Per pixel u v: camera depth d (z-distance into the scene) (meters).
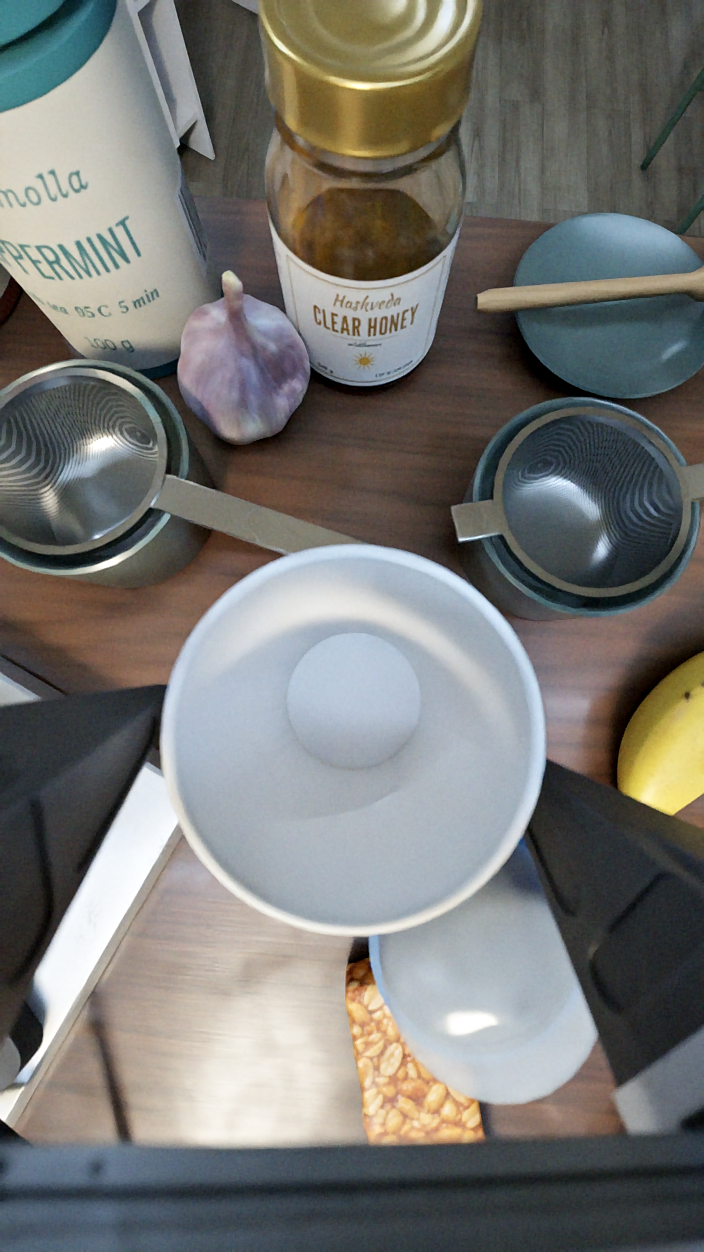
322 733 0.160
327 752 0.159
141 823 0.147
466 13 0.092
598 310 0.189
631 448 0.154
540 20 1.374
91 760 0.055
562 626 0.175
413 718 0.161
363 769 0.158
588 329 0.188
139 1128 0.149
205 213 0.199
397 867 0.090
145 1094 0.151
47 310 0.155
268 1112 0.151
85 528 0.173
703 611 0.176
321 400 0.187
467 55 0.093
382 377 0.175
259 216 0.199
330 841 0.103
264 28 0.092
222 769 0.096
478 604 0.082
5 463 0.147
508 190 1.282
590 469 0.173
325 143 0.102
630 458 0.157
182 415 0.185
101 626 0.173
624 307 0.189
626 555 0.156
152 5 0.993
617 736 0.169
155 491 0.136
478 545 0.144
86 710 0.068
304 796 0.123
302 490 0.182
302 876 0.086
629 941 0.060
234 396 0.151
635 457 0.155
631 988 0.059
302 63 0.090
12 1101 0.135
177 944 0.158
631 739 0.155
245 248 0.197
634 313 0.189
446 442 0.185
